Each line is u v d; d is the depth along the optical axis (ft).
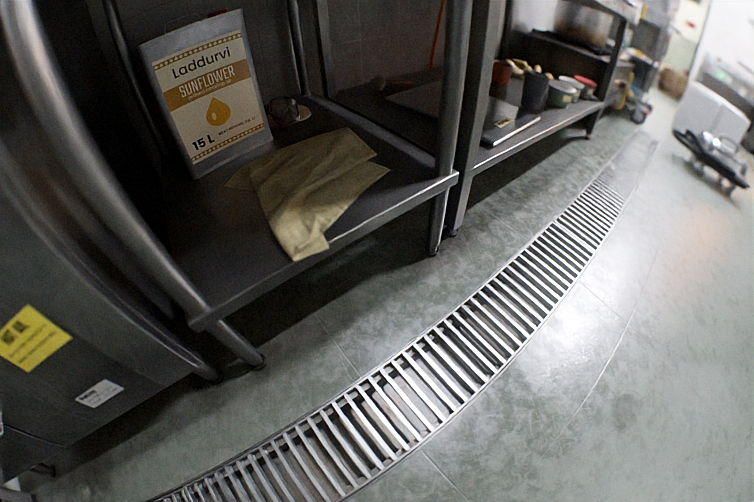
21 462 0.518
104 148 1.182
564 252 2.571
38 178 0.496
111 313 0.791
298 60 2.624
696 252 2.395
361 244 2.615
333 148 2.110
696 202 3.062
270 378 1.834
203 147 1.874
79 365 0.755
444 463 1.457
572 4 3.403
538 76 2.594
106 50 1.456
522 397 1.689
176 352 1.147
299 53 2.564
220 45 1.493
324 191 1.769
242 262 1.428
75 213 0.712
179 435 1.493
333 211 1.647
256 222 1.620
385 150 2.071
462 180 2.122
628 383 1.617
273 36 2.493
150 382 1.112
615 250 2.477
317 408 1.708
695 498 0.811
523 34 4.241
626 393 1.570
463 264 2.439
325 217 1.617
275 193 1.752
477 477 1.378
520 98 3.155
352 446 1.794
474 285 2.298
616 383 1.639
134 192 1.540
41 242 0.482
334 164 1.933
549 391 1.690
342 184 1.809
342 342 2.019
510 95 3.204
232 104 1.838
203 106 1.688
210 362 1.886
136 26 1.523
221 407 1.669
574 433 1.467
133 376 1.012
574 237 2.613
